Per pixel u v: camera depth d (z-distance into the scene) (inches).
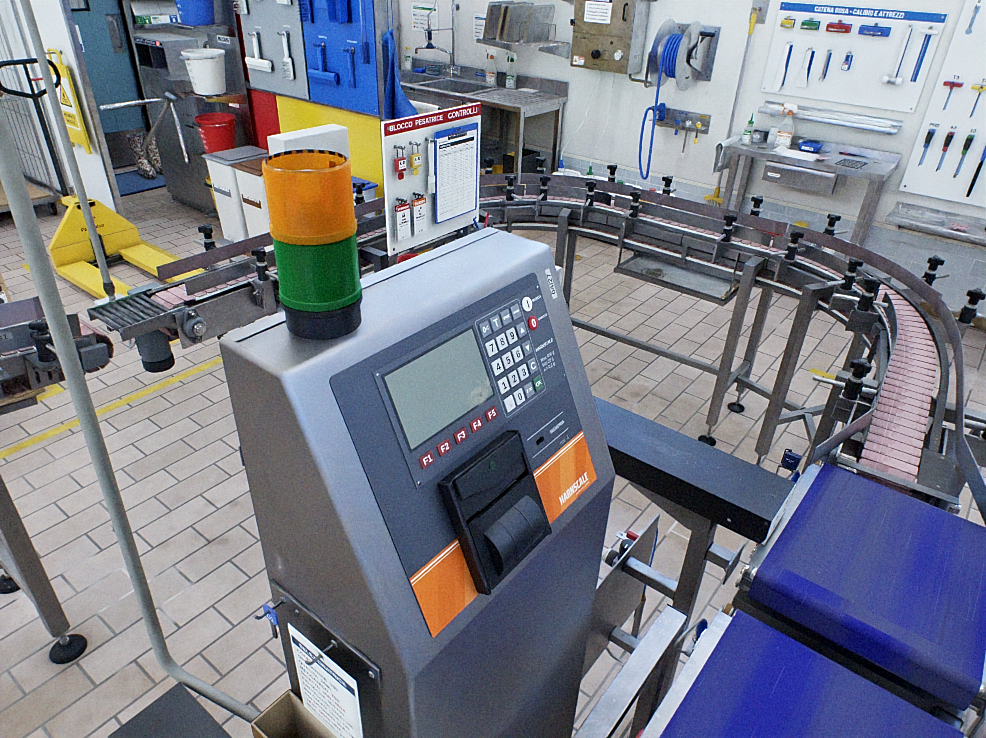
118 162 243.99
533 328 30.65
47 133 161.55
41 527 97.14
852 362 65.76
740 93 172.20
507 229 122.67
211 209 206.72
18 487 103.92
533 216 123.03
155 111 202.61
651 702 49.16
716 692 40.02
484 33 194.04
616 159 200.89
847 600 44.92
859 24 150.62
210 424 118.90
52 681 77.33
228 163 169.74
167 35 195.72
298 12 155.69
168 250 183.45
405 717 26.52
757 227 108.86
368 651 26.18
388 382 24.66
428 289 27.41
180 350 139.66
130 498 102.72
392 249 91.80
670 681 66.65
